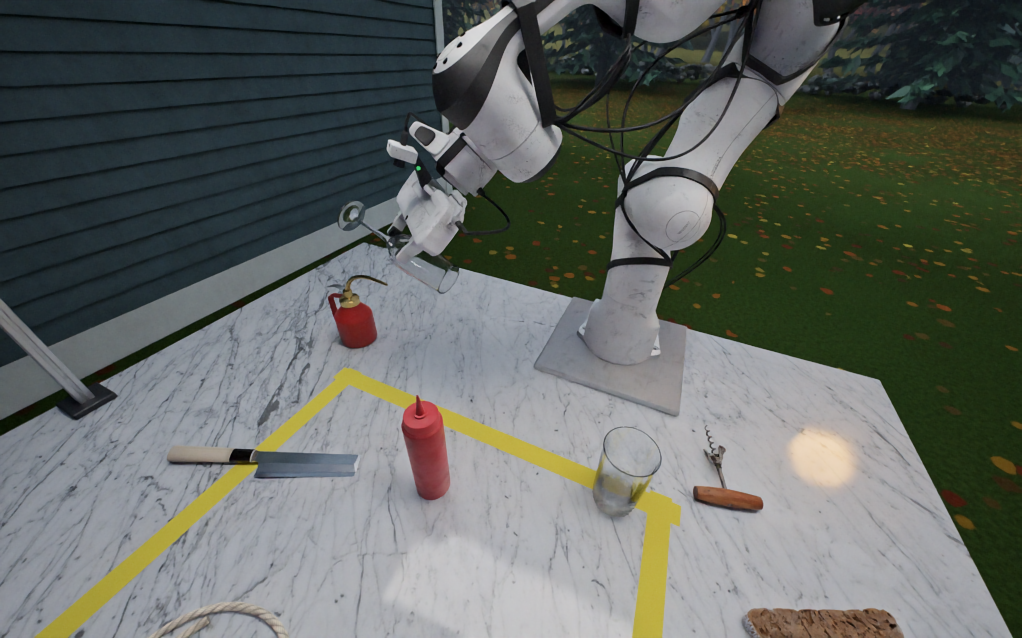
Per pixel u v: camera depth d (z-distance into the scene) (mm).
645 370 764
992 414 1720
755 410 709
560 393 724
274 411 662
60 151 1432
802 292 2558
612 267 699
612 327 747
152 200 1722
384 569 471
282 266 2414
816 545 515
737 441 650
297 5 2051
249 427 633
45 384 1570
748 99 495
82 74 1424
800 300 2471
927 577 488
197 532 497
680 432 660
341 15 2305
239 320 868
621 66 398
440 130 3504
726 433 663
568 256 2859
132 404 662
